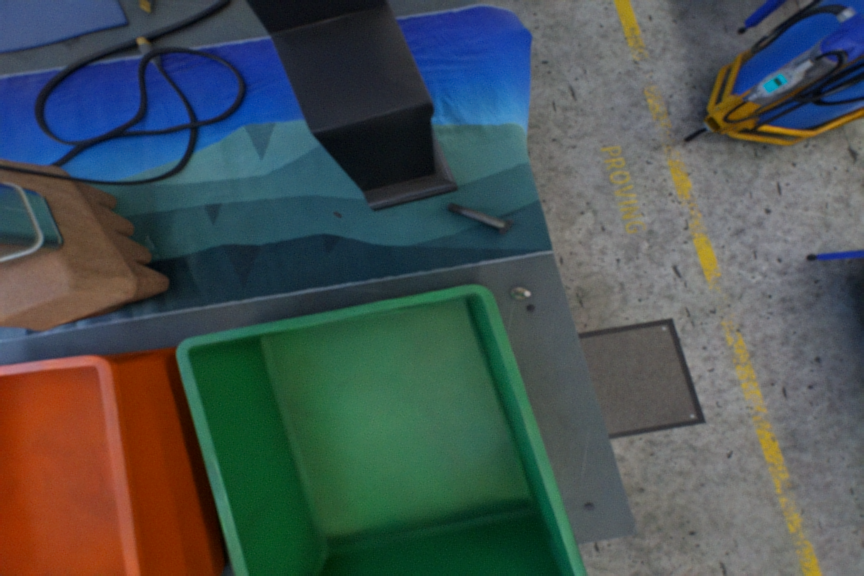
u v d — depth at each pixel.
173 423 0.226
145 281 0.237
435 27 0.278
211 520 0.242
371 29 0.155
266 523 0.203
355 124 0.155
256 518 0.197
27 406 0.252
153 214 0.266
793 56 0.861
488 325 0.200
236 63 0.275
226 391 0.206
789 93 0.873
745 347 1.096
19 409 0.252
